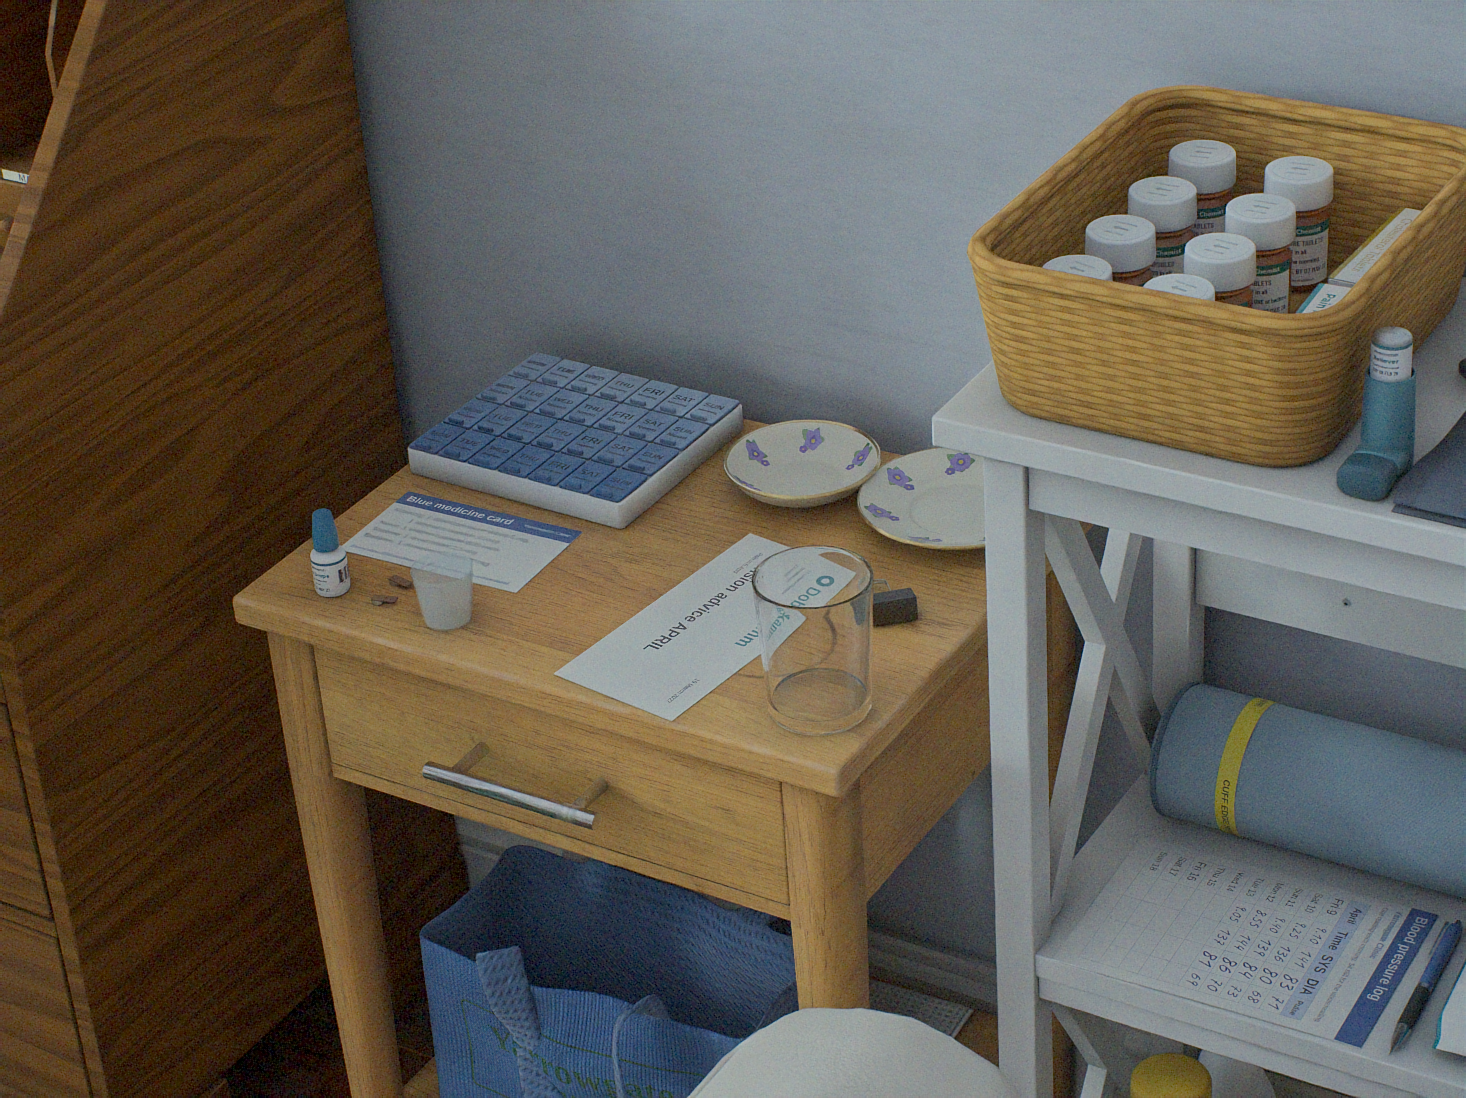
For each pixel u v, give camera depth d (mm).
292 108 2309
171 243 2224
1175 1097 2105
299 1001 2574
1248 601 2135
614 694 2013
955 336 2216
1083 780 2066
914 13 2104
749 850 2024
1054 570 1982
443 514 2227
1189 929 2056
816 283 2258
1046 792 1999
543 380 2341
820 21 2148
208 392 2297
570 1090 2274
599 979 2422
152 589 2291
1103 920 2070
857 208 2207
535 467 2230
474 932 2364
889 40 2125
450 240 2427
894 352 2251
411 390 2528
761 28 2176
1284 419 1738
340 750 2193
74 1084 2397
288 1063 2651
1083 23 2040
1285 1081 2305
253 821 2463
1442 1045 1925
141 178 2181
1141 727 2139
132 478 2244
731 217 2270
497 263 2412
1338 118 1931
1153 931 2057
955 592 2095
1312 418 1740
